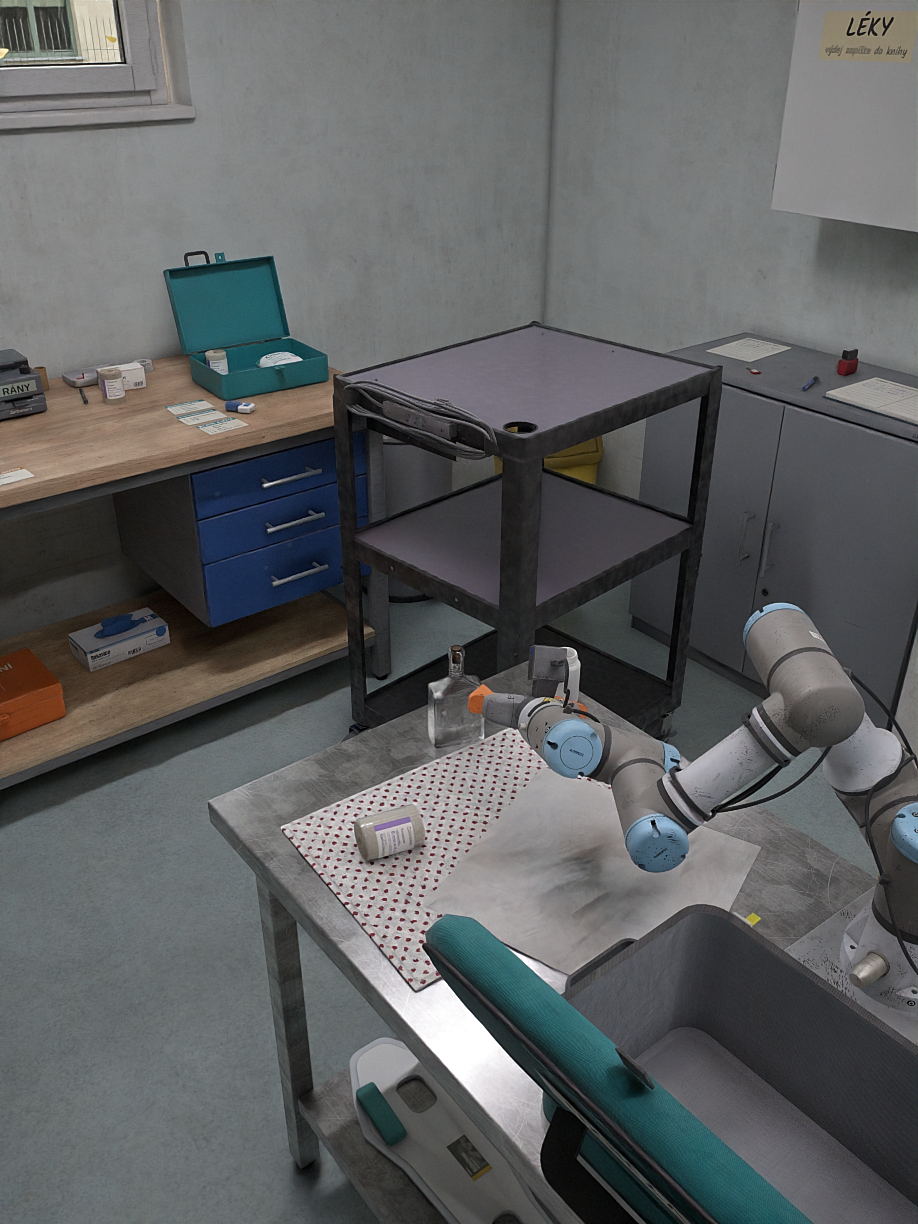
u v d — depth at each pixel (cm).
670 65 317.0
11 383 256.4
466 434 207.4
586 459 361.2
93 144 273.7
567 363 241.5
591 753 114.8
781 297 311.2
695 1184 59.8
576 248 370.1
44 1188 181.6
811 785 275.6
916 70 235.5
